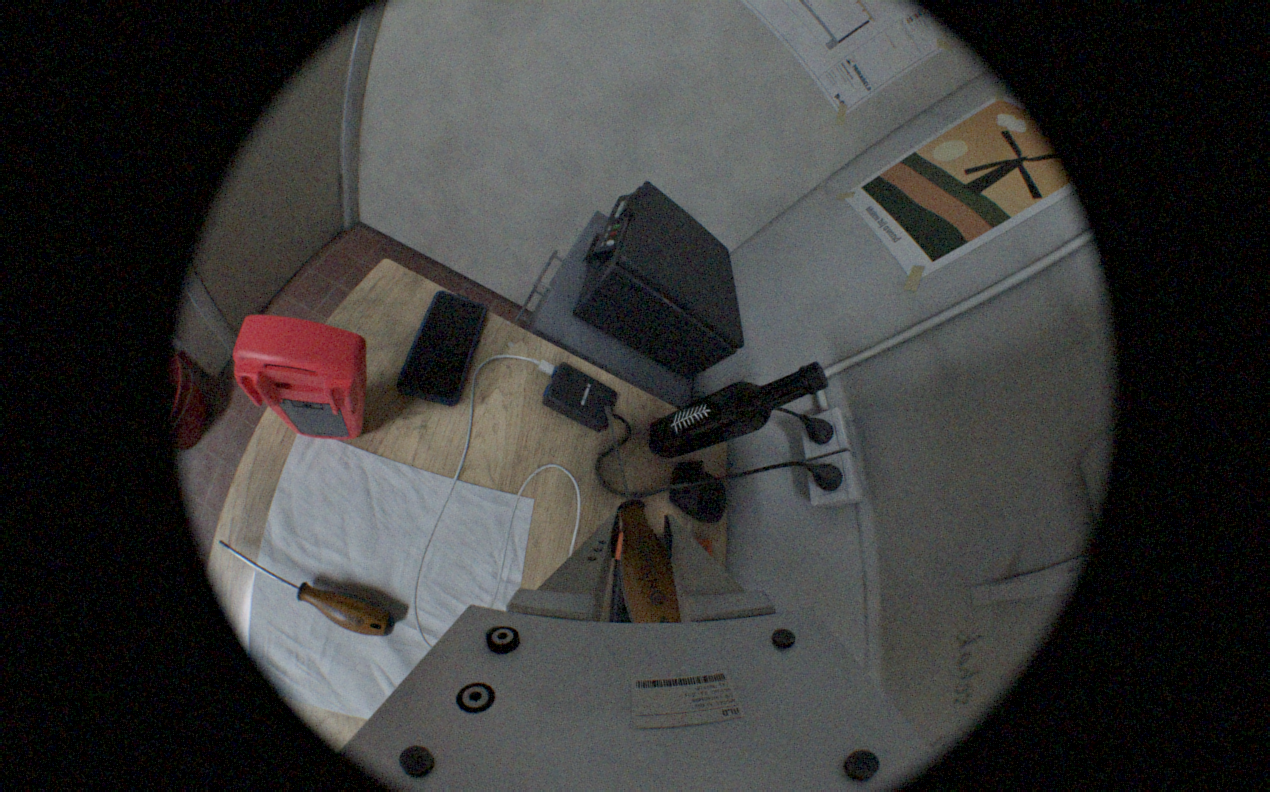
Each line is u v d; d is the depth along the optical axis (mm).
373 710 124
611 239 549
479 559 263
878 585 281
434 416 293
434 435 285
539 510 330
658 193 696
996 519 197
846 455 367
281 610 115
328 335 121
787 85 496
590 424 405
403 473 249
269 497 149
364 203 820
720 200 815
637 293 537
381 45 349
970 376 280
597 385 424
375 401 254
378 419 250
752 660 52
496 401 348
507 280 1179
